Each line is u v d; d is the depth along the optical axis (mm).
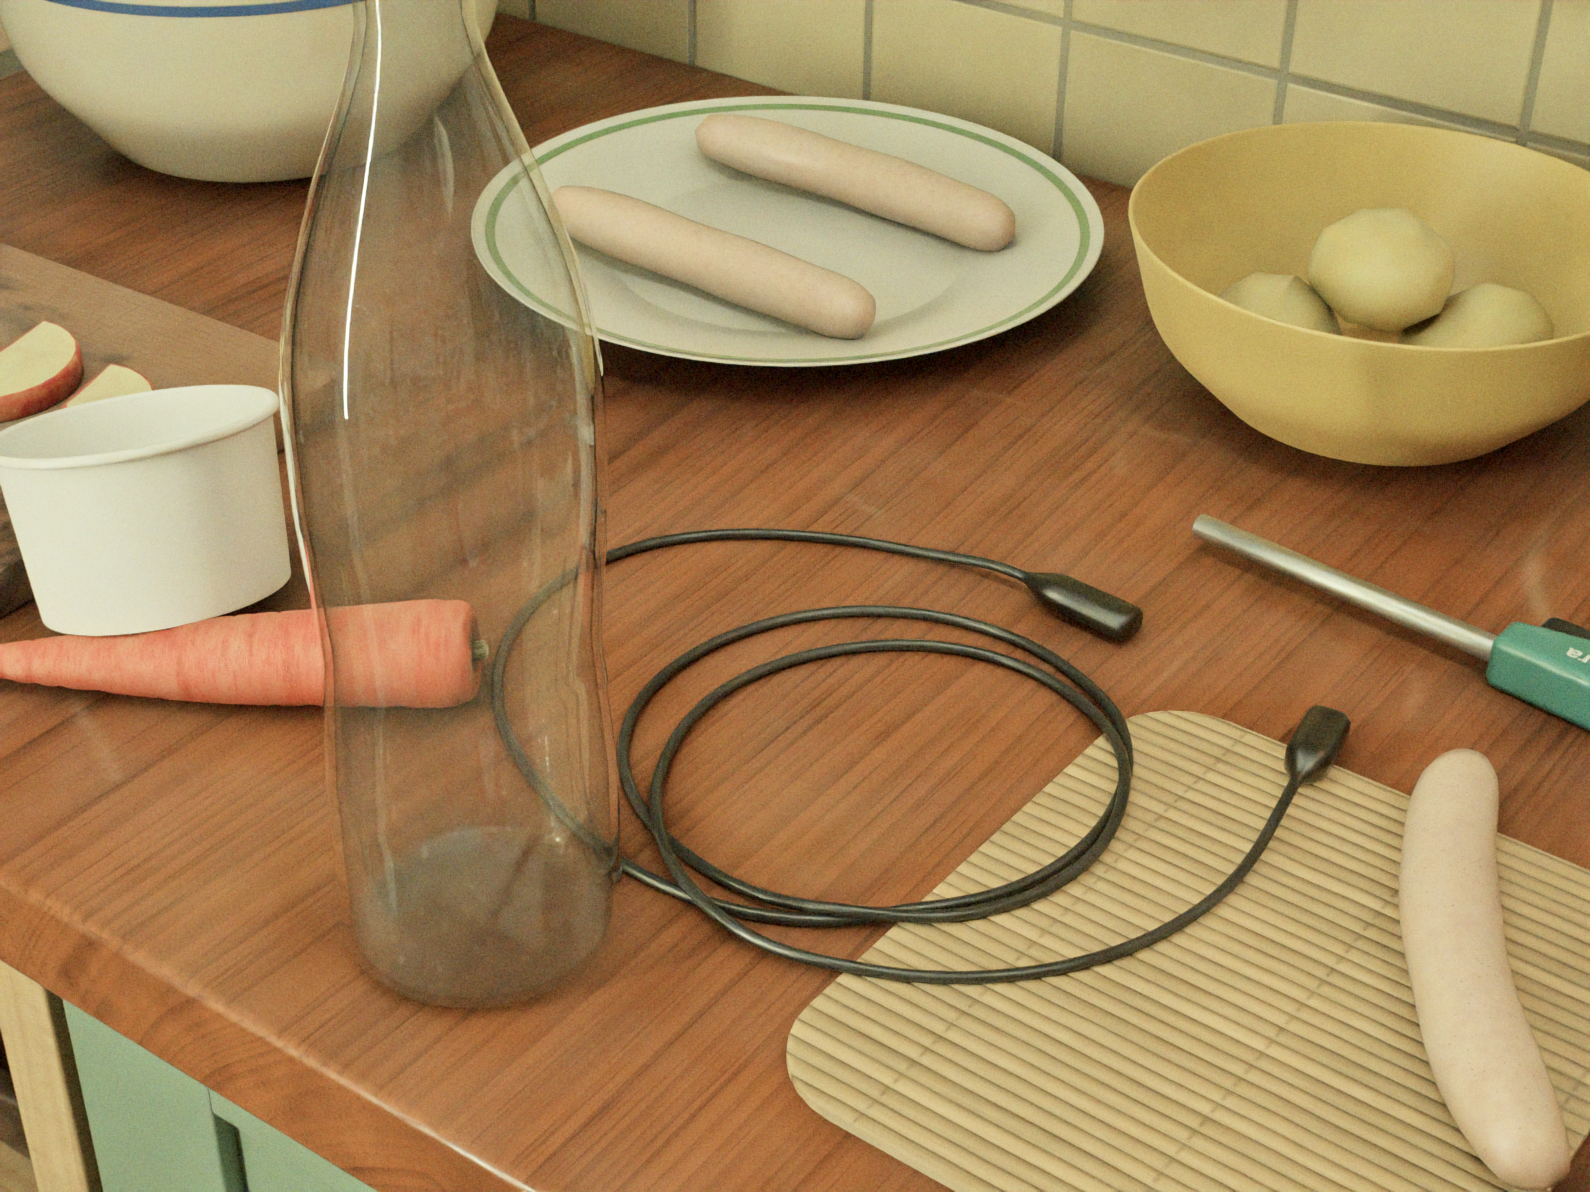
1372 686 781
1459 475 894
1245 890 692
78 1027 804
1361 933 677
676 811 725
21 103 1183
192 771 739
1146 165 1103
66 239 1054
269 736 754
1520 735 760
